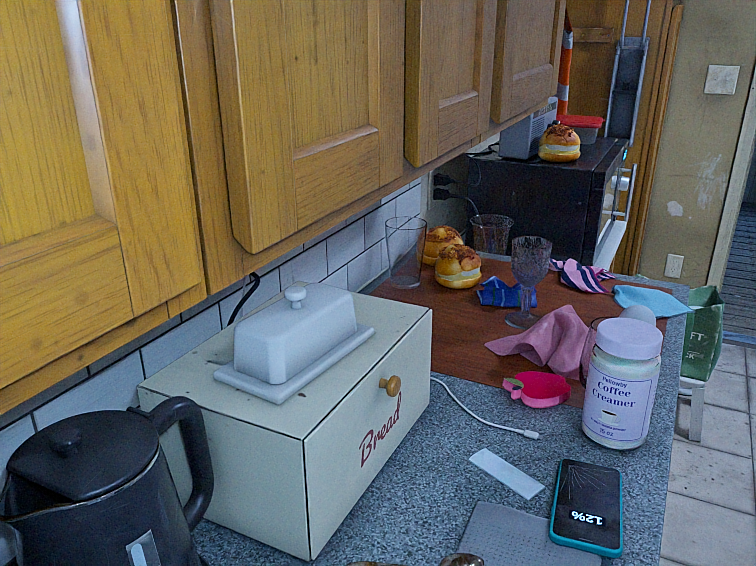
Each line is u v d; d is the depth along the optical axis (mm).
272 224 467
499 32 909
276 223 472
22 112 288
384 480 809
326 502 681
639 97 2362
